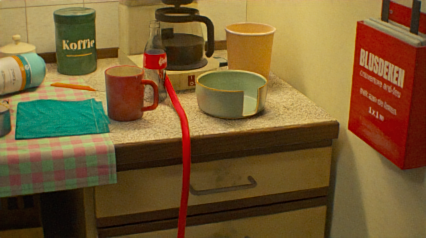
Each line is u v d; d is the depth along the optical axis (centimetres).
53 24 169.0
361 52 116.7
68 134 124.8
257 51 149.2
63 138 123.6
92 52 161.4
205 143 126.1
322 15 141.2
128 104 130.6
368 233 130.8
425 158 108.6
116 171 124.6
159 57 139.2
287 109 140.5
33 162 116.0
